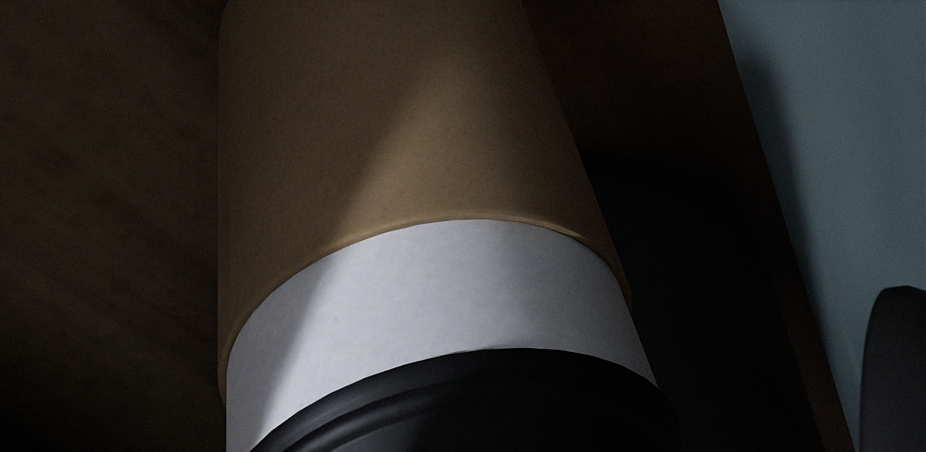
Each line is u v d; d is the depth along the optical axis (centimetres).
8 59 32.4
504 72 26.7
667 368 34.1
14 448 40.7
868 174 18.9
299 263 25.0
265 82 27.3
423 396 23.1
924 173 17.9
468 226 24.6
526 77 27.0
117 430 42.1
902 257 18.2
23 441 41.2
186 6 32.0
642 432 24.2
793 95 20.6
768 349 36.1
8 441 40.6
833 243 19.8
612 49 34.4
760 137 22.8
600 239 25.8
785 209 21.9
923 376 14.7
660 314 34.8
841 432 46.9
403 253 24.4
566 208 25.5
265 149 26.6
